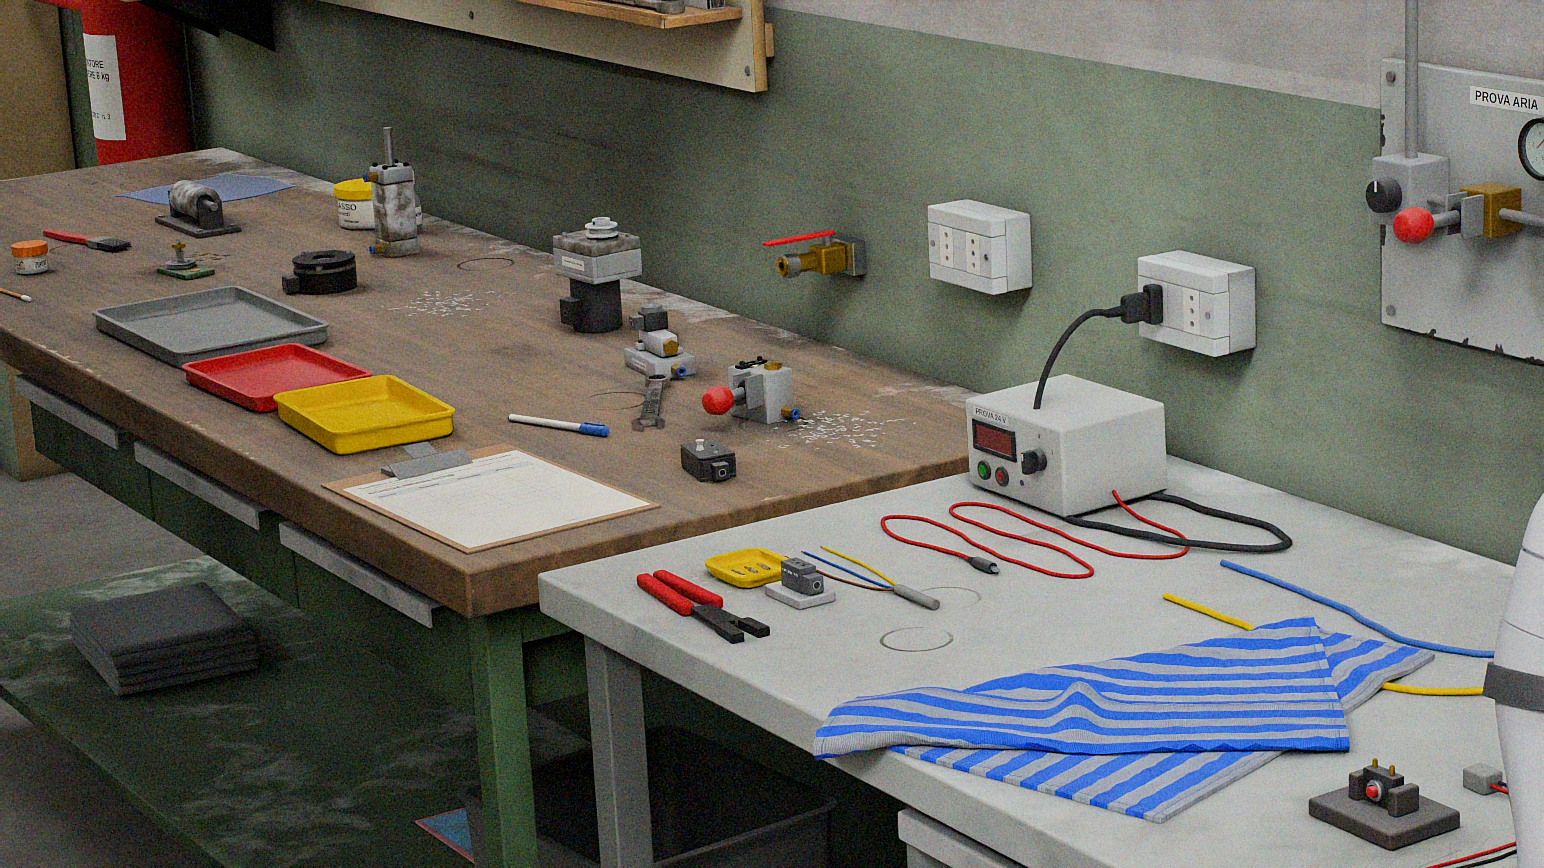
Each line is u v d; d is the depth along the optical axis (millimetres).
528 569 3045
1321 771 2412
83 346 3989
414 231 4420
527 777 3128
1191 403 3225
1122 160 3247
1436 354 2900
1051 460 3054
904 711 2538
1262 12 3017
